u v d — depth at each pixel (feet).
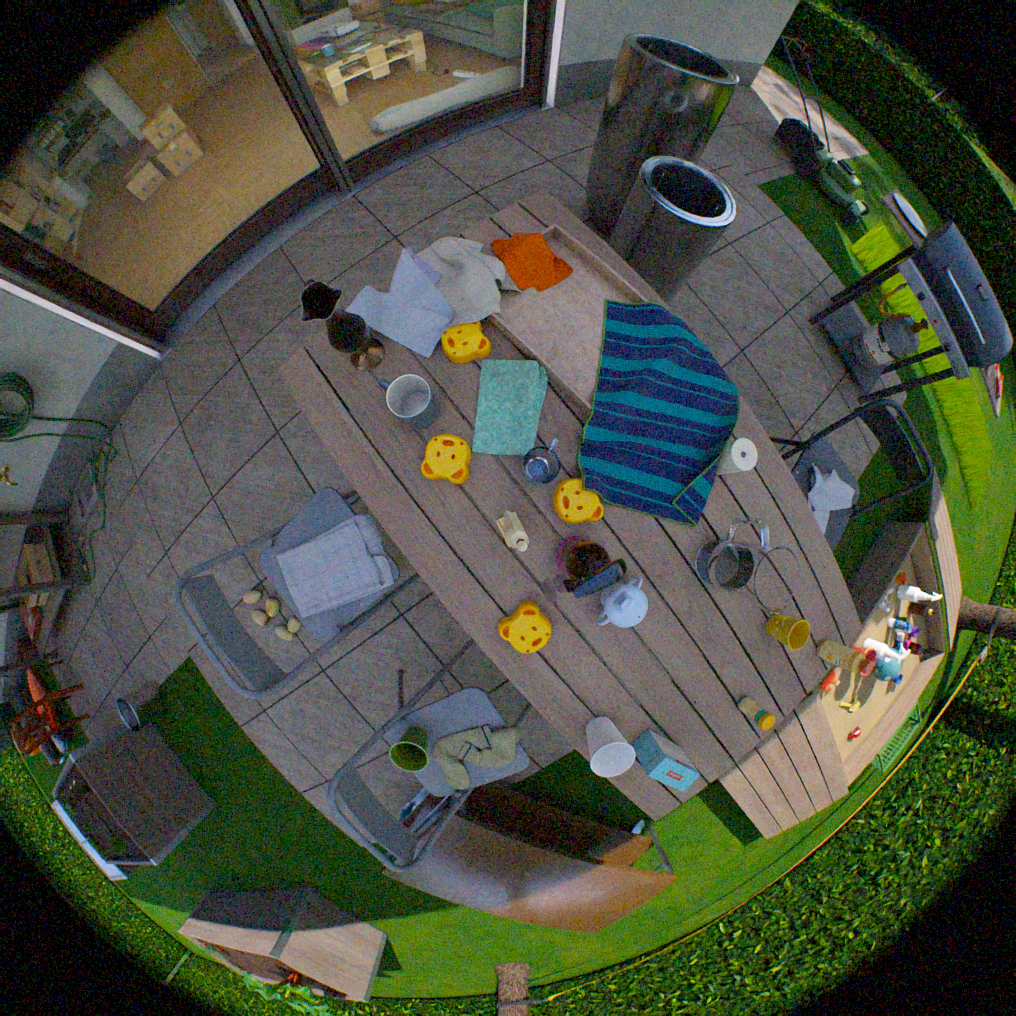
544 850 3.051
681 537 2.222
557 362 2.244
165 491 4.663
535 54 3.565
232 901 3.742
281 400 4.717
